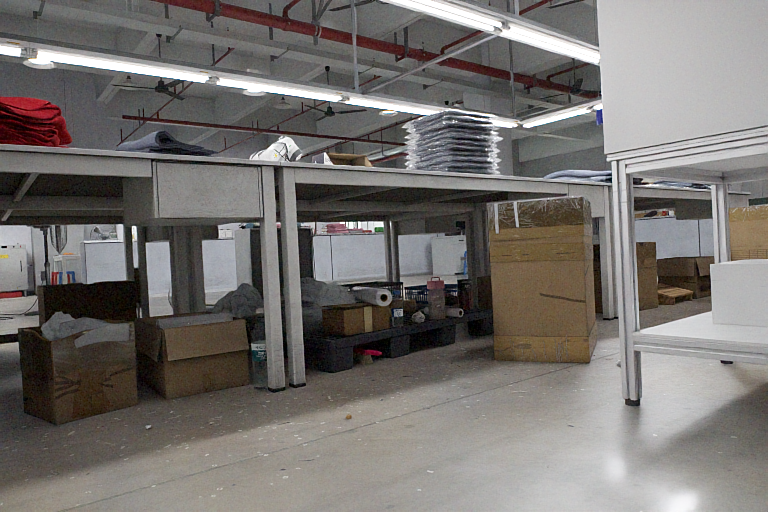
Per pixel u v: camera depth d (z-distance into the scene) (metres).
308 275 5.010
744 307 1.723
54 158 1.703
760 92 1.402
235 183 2.060
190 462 1.438
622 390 1.750
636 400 1.727
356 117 15.009
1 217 3.481
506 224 2.488
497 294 2.519
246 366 2.288
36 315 6.231
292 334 2.191
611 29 1.705
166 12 7.476
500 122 6.330
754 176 2.113
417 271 11.214
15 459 1.519
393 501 1.156
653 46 1.608
